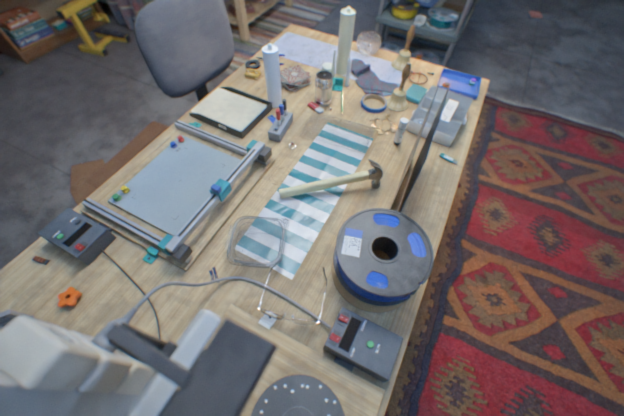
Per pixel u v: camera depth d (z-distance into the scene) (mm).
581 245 1622
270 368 598
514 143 2059
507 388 1238
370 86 1126
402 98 1044
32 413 355
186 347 401
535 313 1411
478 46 2784
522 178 1881
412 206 840
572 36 2926
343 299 690
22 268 714
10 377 326
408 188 766
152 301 678
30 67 2432
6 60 2477
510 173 1903
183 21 1131
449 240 1623
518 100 2339
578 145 2062
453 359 1297
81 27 2402
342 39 1069
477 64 2612
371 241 628
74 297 659
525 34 2932
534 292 1468
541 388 1241
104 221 777
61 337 369
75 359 364
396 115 1055
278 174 893
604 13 3214
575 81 2500
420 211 831
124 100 2229
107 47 2628
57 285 693
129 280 703
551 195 1808
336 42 1323
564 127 2159
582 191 1832
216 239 769
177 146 923
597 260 1575
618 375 1277
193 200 812
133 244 755
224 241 766
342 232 639
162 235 758
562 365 1292
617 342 1350
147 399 366
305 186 821
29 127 2046
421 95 1094
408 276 588
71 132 2029
